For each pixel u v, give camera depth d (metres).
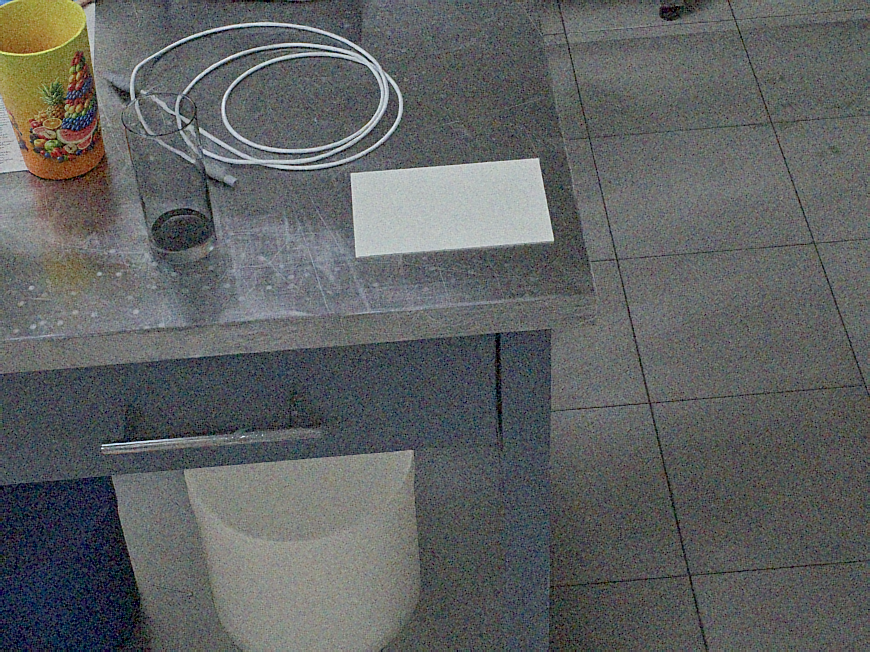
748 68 2.967
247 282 1.287
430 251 1.302
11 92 1.323
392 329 1.272
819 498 2.275
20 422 1.354
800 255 2.619
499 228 1.316
